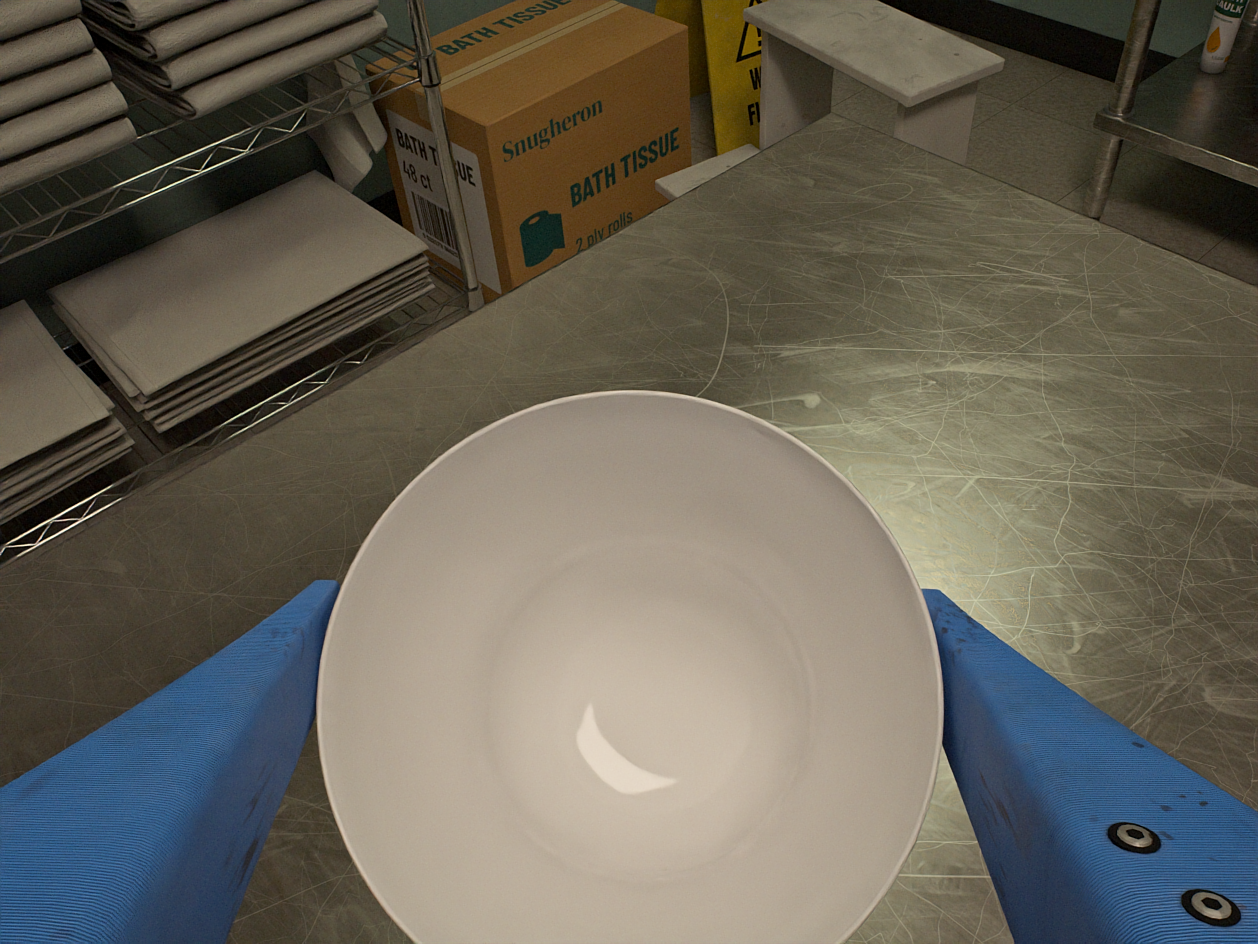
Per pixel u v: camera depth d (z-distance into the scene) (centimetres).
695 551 19.5
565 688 21.8
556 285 61.9
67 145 137.7
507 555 18.2
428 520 16.2
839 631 17.2
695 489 17.7
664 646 22.0
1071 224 62.8
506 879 16.6
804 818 16.9
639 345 57.6
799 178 68.3
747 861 17.2
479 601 18.2
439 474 15.6
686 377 55.5
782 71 185.3
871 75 159.0
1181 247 207.6
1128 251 60.6
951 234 62.9
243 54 146.8
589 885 17.3
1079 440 50.5
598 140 192.1
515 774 20.0
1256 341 54.5
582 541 18.9
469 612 18.1
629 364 56.5
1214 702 40.4
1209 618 43.0
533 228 191.4
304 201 192.3
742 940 15.2
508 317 60.1
